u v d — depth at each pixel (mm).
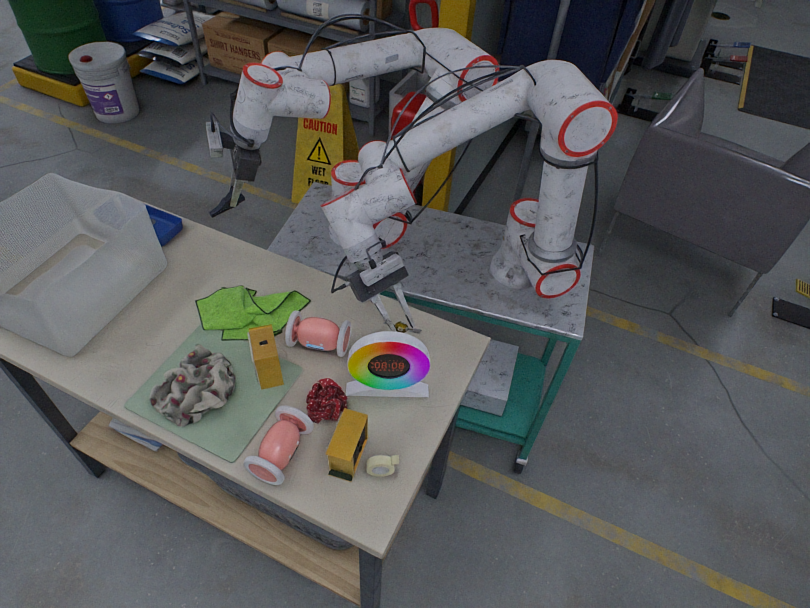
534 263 1383
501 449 2149
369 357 1142
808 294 2532
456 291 1577
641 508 2020
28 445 2082
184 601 1765
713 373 2421
